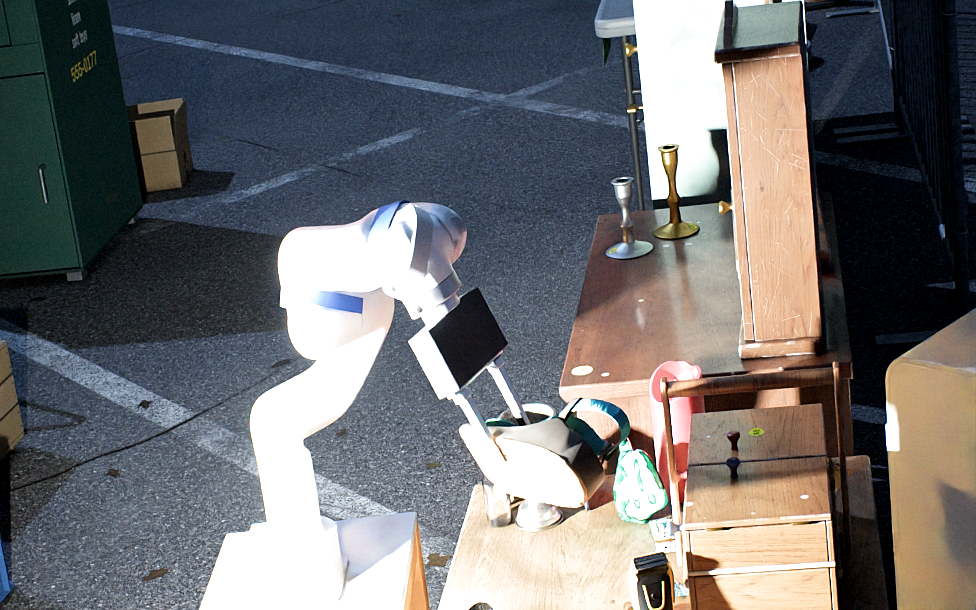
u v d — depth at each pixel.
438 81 8.977
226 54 10.266
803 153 2.924
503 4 10.403
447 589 2.678
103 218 7.148
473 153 7.741
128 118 8.122
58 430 5.636
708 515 2.418
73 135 6.912
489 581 2.681
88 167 7.035
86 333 6.401
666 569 2.405
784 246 2.973
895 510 2.941
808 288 2.986
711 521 2.402
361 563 2.922
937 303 5.536
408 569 2.900
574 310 5.921
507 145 7.776
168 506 5.028
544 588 2.639
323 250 2.566
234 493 5.042
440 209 2.505
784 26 2.967
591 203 6.897
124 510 5.045
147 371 5.982
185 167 8.008
